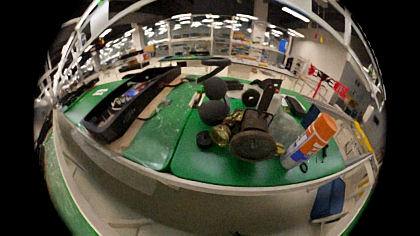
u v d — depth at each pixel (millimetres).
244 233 570
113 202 611
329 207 309
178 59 1805
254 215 700
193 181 300
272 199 797
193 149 382
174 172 312
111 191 699
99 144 347
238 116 410
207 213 743
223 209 773
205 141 372
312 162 313
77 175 580
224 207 788
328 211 283
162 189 881
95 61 6793
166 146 384
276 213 670
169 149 376
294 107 555
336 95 2390
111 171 886
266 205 760
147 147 373
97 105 465
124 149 347
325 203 411
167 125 467
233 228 622
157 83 638
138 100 486
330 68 2277
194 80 840
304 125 473
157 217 651
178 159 348
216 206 797
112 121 329
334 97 2507
